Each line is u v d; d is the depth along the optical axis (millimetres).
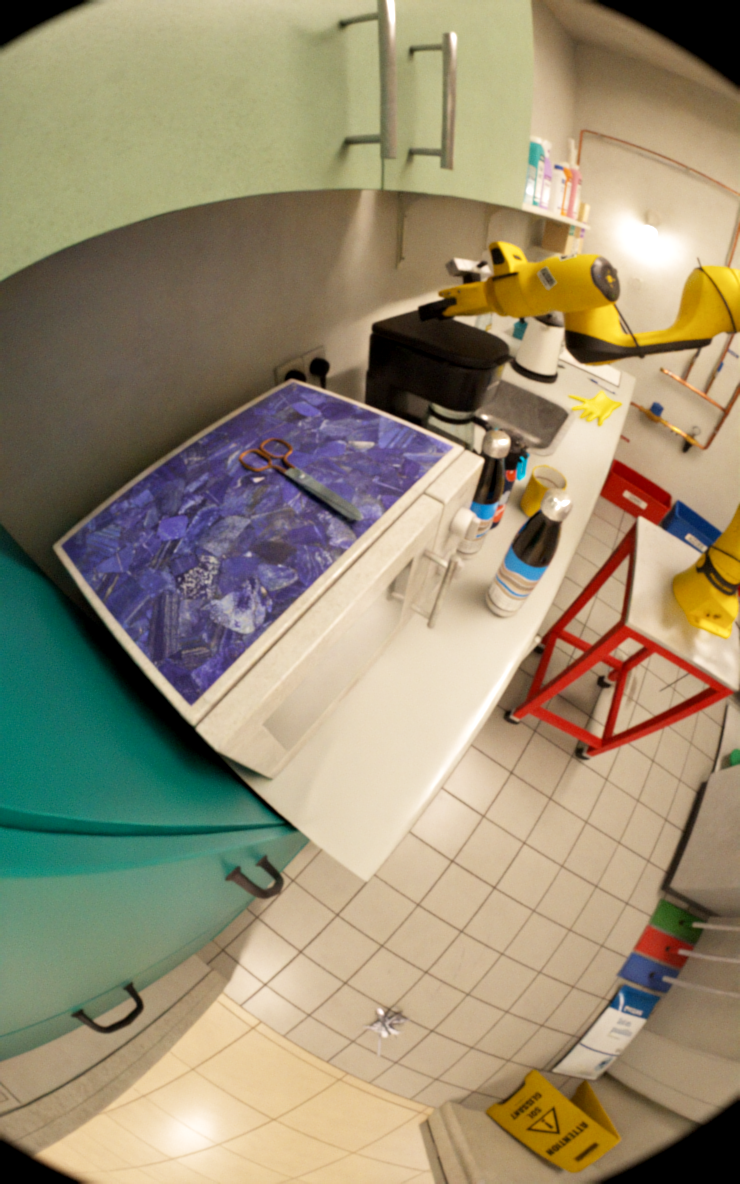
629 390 1170
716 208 525
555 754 1320
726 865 658
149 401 496
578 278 336
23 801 85
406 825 478
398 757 531
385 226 591
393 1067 665
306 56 75
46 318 298
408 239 662
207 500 437
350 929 1019
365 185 200
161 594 368
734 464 1390
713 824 867
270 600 361
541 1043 642
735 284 225
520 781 1278
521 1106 391
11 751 101
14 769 94
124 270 334
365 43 73
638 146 524
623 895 961
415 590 543
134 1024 438
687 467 1655
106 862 101
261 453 474
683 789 1151
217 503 433
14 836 70
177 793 243
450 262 470
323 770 524
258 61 68
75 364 369
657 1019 518
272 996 864
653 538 824
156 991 620
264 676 324
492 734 1385
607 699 1421
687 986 479
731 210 465
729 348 1024
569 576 1767
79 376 384
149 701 490
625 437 1858
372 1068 667
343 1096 577
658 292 1127
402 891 1091
